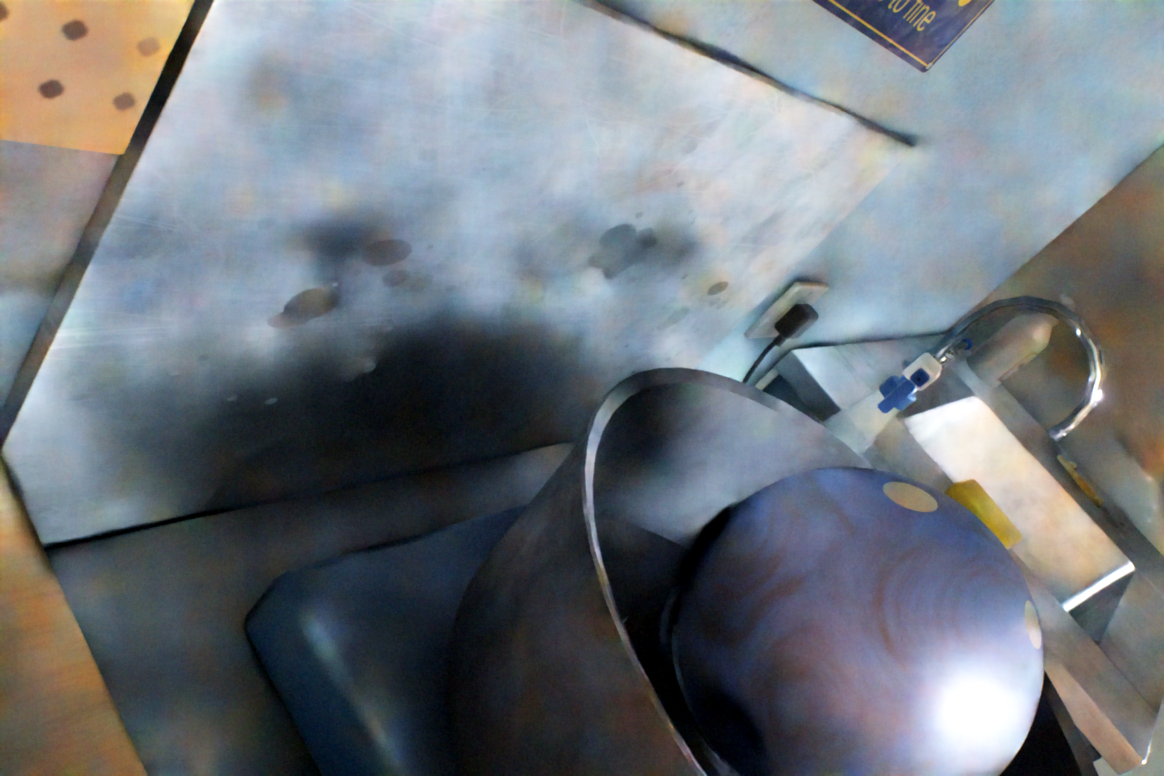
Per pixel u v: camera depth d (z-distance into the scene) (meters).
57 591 0.422
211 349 0.501
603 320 0.777
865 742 0.492
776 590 0.520
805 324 1.027
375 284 0.542
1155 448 1.665
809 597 0.509
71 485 0.526
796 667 0.502
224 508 0.686
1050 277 1.742
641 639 0.616
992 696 0.497
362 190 0.469
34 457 0.487
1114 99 1.204
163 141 0.374
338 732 0.544
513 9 0.429
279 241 0.463
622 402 0.606
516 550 0.571
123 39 0.324
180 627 0.580
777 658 0.509
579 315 0.741
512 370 0.751
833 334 1.337
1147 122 1.417
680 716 0.567
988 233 1.394
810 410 1.208
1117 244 1.675
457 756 0.545
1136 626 1.305
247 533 0.658
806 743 0.504
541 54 0.465
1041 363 1.762
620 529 0.785
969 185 1.135
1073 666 1.073
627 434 0.691
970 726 0.494
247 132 0.396
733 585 0.541
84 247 0.405
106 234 0.396
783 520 0.547
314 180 0.443
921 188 1.036
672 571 0.790
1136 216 1.655
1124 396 1.687
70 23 0.309
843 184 0.847
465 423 0.782
